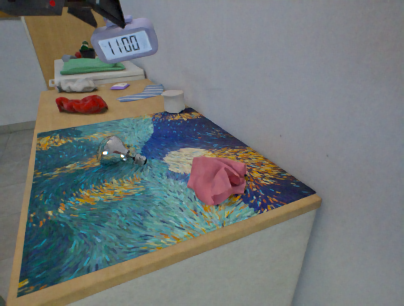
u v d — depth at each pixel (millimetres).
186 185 557
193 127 831
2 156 2418
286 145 592
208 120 882
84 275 372
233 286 539
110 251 407
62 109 985
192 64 927
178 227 450
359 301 514
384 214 421
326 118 476
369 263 471
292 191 533
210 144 724
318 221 561
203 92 905
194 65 914
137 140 755
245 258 508
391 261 431
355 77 407
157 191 540
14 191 1935
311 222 552
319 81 469
